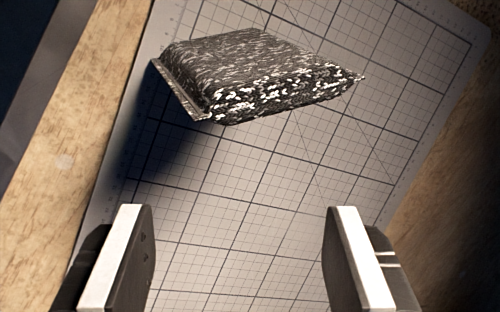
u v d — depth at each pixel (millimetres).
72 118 296
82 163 312
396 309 87
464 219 517
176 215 356
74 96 290
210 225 373
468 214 515
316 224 421
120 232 100
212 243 382
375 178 424
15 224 312
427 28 371
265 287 431
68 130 298
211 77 213
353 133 390
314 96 213
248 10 306
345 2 331
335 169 400
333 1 327
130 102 302
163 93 308
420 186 461
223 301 417
